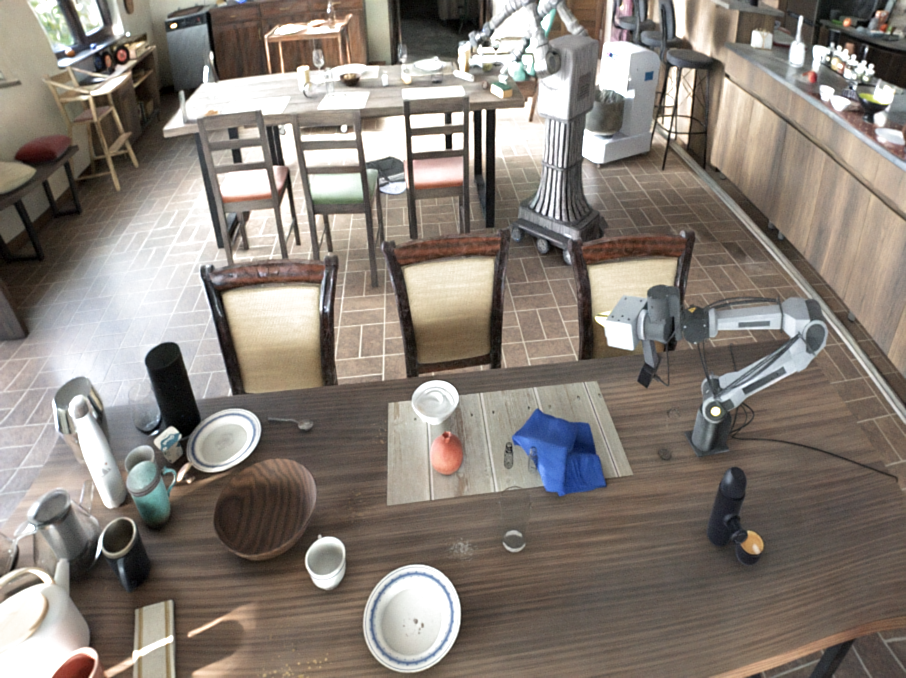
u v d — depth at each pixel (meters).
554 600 1.167
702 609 1.144
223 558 1.234
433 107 3.188
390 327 3.230
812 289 3.500
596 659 1.077
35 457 2.473
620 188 4.584
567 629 1.122
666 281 1.966
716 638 1.096
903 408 2.684
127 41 5.872
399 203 4.405
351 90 3.805
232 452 1.452
